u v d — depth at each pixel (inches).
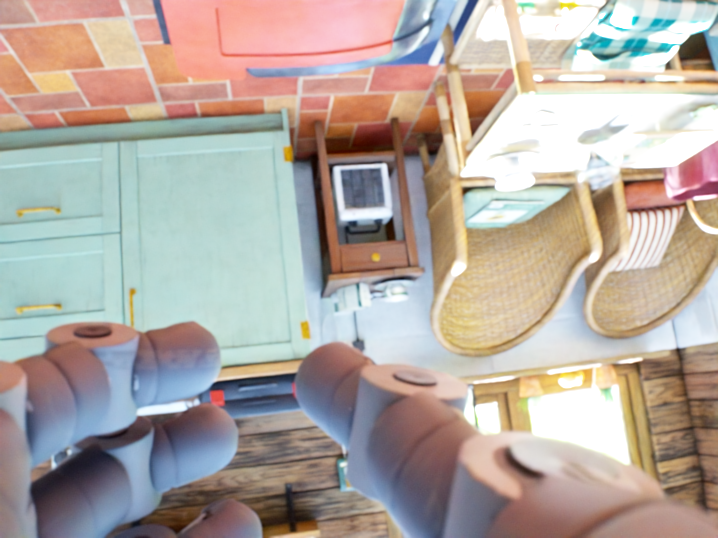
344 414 3.85
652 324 95.45
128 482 4.02
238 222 73.61
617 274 97.14
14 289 67.85
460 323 90.74
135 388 3.87
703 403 93.94
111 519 3.85
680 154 61.25
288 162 75.91
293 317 71.79
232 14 27.90
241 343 70.53
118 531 80.92
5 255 68.20
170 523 82.23
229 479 84.76
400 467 3.01
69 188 71.37
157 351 4.00
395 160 84.47
